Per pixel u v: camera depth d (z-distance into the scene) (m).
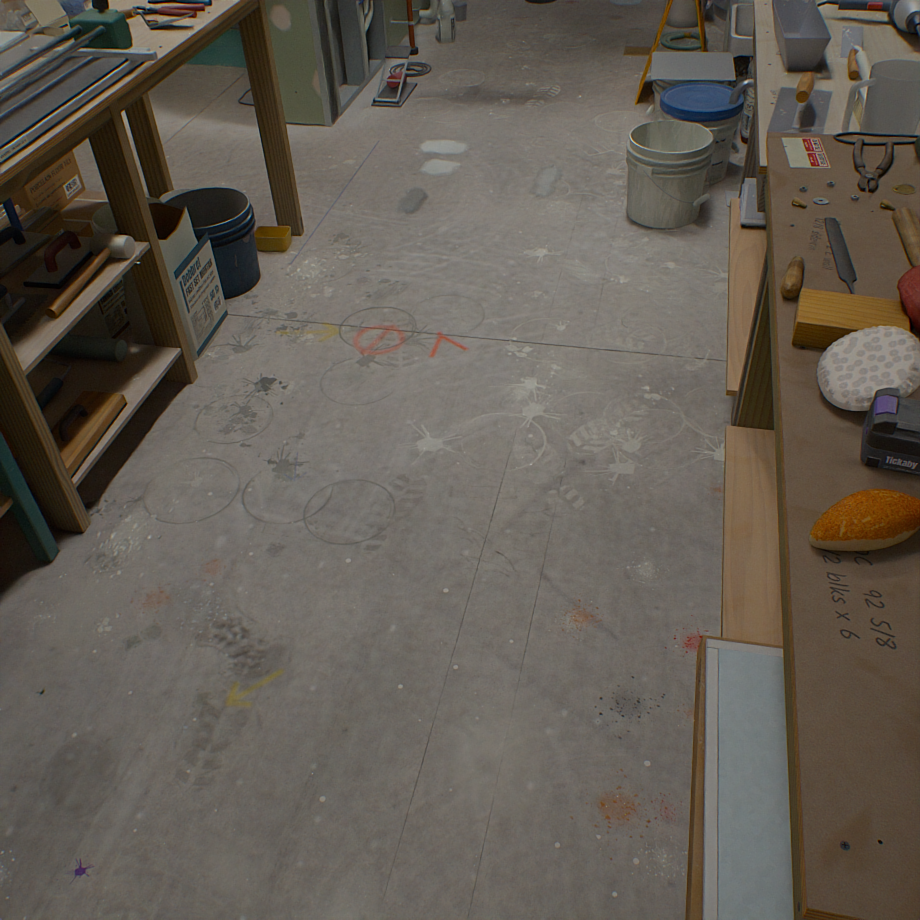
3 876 1.627
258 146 4.035
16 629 2.048
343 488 2.349
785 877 1.309
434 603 2.052
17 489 2.043
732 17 4.052
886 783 0.760
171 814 1.702
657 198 3.233
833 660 0.853
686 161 3.125
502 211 3.467
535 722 1.814
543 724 1.809
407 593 2.077
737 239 2.846
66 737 1.834
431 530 2.223
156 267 2.458
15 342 2.072
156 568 2.169
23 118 1.956
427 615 2.027
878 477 1.034
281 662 1.949
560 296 2.997
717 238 3.240
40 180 3.252
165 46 2.391
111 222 3.155
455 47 4.928
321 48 3.944
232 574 2.144
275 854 1.636
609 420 2.508
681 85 3.551
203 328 2.796
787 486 1.030
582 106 4.220
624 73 4.519
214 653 1.975
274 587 2.108
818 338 1.214
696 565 2.102
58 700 1.901
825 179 1.601
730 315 2.529
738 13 4.206
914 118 1.791
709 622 1.979
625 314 2.900
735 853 1.338
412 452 2.443
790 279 1.306
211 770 1.766
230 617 2.047
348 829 1.665
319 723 1.833
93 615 2.069
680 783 1.704
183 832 1.674
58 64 2.217
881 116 1.796
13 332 2.102
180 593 2.107
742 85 3.158
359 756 1.774
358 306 3.005
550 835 1.640
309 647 1.976
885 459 1.032
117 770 1.774
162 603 2.087
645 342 2.779
